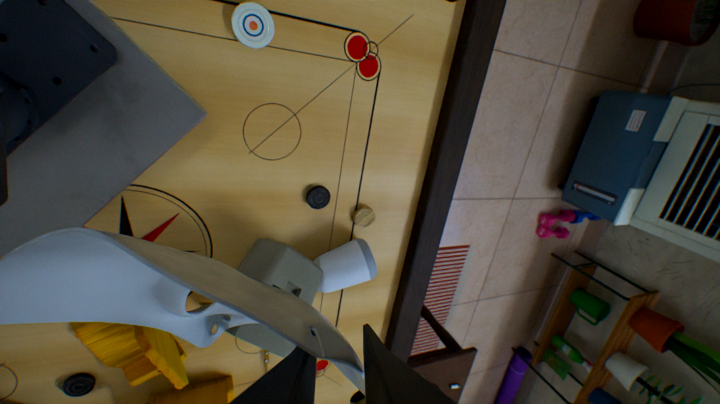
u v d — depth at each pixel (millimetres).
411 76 417
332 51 367
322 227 449
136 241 124
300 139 391
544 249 1895
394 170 461
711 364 1350
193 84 326
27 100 259
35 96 263
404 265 535
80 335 367
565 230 1817
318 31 353
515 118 1418
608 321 1885
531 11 1244
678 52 1595
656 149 1315
